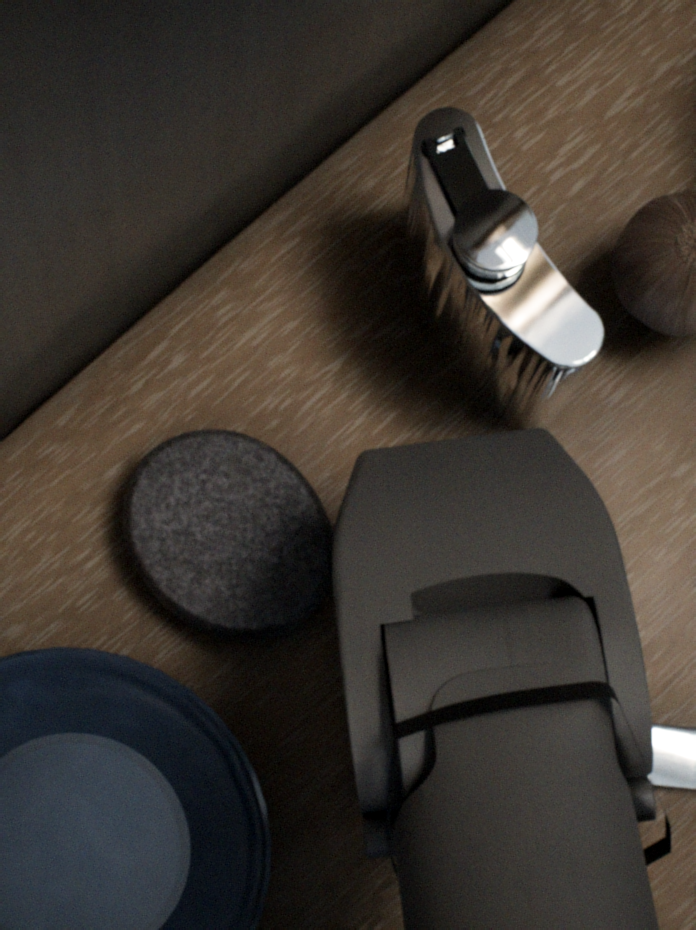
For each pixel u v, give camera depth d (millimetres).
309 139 772
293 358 732
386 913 698
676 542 724
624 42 757
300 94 712
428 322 711
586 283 740
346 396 730
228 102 658
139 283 758
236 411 728
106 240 682
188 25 569
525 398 676
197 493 691
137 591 716
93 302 732
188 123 644
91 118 573
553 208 744
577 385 664
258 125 705
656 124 751
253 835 673
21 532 718
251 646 713
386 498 586
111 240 686
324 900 699
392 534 573
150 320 734
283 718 709
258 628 684
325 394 730
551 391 652
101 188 632
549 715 519
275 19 623
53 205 610
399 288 737
